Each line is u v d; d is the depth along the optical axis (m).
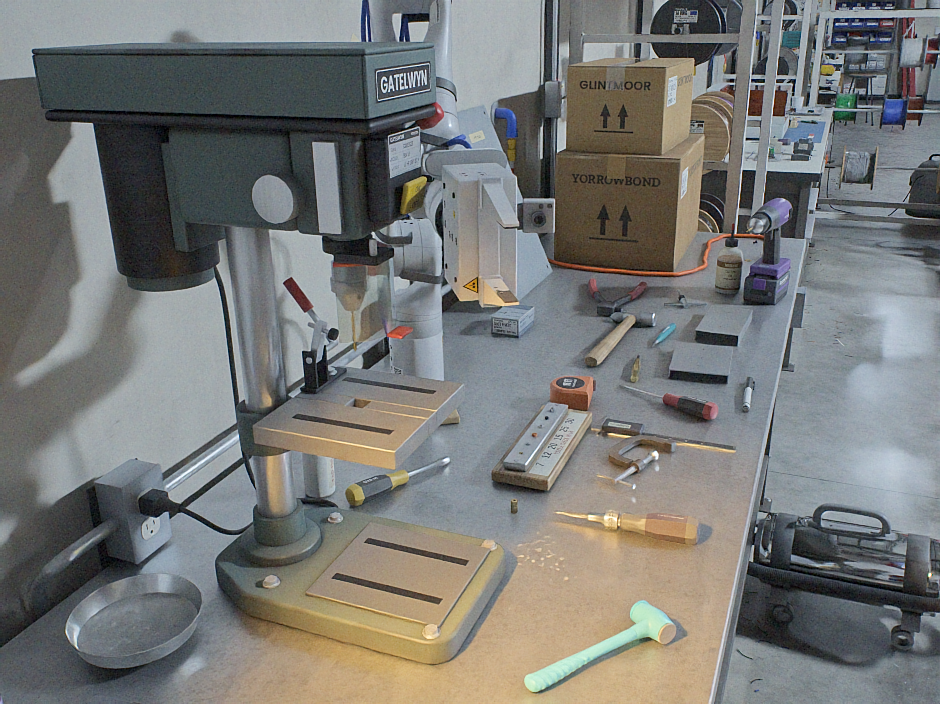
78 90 0.904
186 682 0.940
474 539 1.126
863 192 7.689
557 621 1.023
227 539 1.194
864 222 6.652
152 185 0.946
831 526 2.333
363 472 1.360
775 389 1.627
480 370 1.733
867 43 6.049
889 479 3.085
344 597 1.013
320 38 1.542
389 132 0.870
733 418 1.513
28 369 1.050
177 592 1.054
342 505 1.270
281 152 0.862
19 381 1.040
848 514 2.880
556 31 2.616
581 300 2.133
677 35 2.621
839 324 4.569
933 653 2.261
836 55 10.936
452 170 0.905
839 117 6.271
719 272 2.152
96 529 1.093
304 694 0.921
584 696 0.911
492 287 0.856
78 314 1.111
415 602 1.003
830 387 3.827
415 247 1.406
